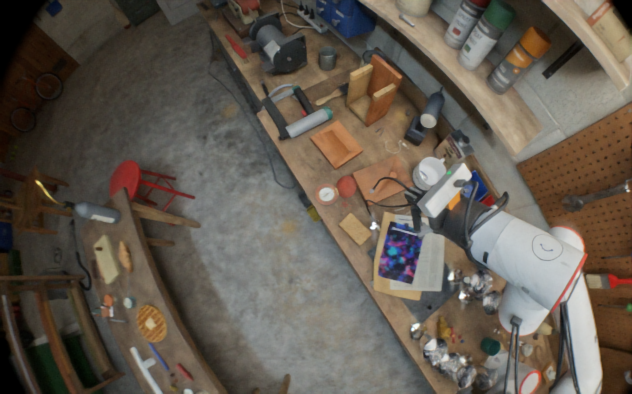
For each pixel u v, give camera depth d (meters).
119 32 2.324
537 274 0.171
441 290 0.756
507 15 0.274
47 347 0.933
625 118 0.200
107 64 2.145
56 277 1.188
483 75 0.461
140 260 0.801
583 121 0.319
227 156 1.809
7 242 1.437
